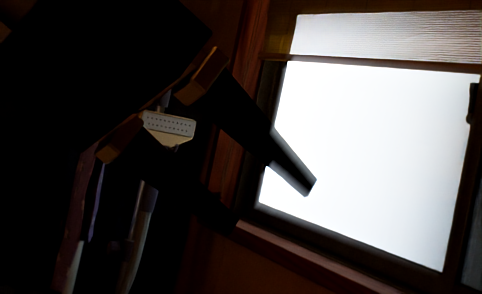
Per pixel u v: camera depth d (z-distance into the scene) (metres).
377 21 1.875
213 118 0.513
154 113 2.040
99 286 2.319
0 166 2.287
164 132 2.053
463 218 1.558
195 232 2.358
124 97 0.521
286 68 2.332
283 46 2.216
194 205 0.585
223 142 2.325
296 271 1.844
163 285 2.466
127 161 0.579
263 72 2.356
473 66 1.558
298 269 1.839
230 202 2.337
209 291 2.213
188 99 0.504
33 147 2.341
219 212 0.591
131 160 0.576
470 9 1.599
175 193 0.582
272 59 2.241
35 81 0.551
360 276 1.735
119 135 0.576
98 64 0.512
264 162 0.521
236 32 2.405
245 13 2.342
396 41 1.794
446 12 1.665
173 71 0.488
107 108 0.536
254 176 2.339
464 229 1.551
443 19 1.669
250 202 2.334
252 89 2.355
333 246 1.948
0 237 2.313
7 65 0.553
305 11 2.161
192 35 0.504
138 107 0.522
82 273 2.348
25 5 0.503
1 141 2.293
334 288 1.712
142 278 2.334
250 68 2.352
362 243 1.868
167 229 2.329
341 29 1.987
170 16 0.501
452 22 1.643
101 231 2.348
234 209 2.331
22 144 2.319
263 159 0.520
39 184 2.324
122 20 0.483
